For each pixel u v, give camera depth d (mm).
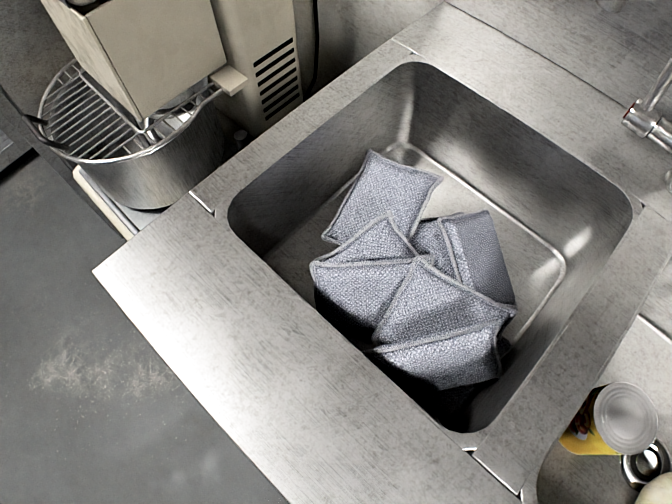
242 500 1105
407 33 564
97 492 1109
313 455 346
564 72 532
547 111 502
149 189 716
